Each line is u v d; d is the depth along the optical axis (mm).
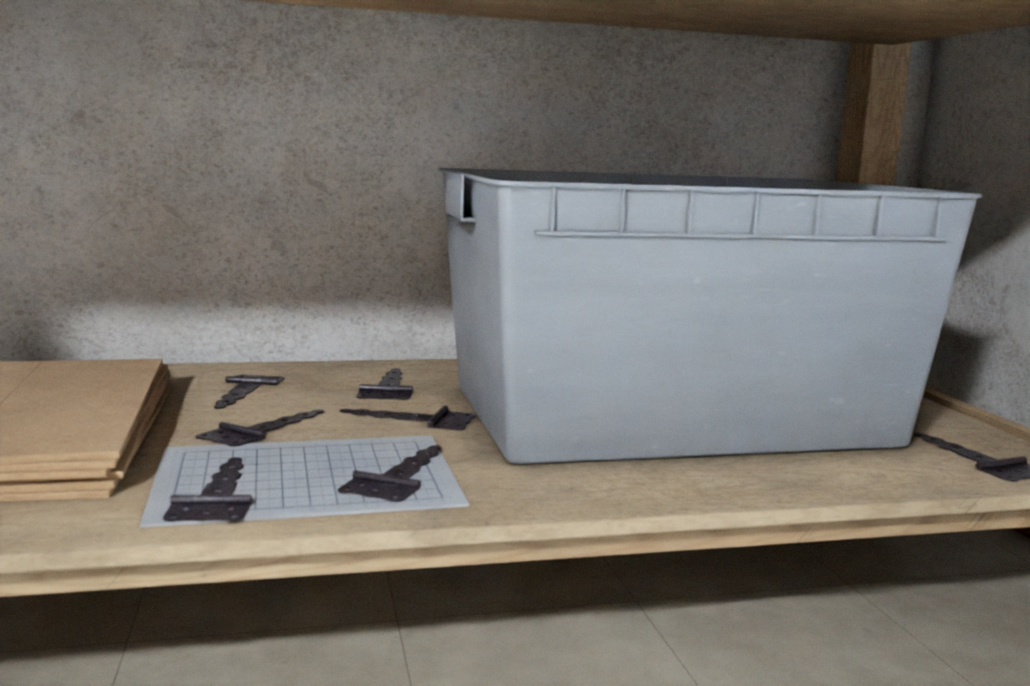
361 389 1312
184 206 1430
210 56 1393
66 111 1365
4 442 921
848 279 1054
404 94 1468
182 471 971
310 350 1521
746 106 1600
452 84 1481
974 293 1566
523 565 1290
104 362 1249
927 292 1082
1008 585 1284
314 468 994
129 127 1389
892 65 1520
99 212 1405
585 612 1167
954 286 1613
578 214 960
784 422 1092
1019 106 1463
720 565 1313
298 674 1009
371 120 1465
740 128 1606
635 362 1025
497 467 1026
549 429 1027
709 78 1574
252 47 1403
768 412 1083
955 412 1318
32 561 781
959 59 1593
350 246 1500
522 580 1246
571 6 1174
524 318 981
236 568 847
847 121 1579
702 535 950
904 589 1261
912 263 1066
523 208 945
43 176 1377
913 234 1055
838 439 1116
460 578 1245
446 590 1210
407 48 1454
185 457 1013
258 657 1039
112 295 1434
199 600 1161
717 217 996
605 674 1031
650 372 1033
